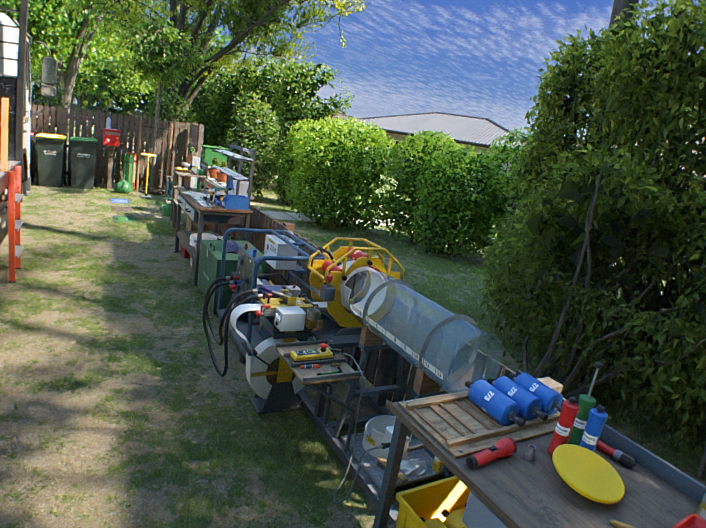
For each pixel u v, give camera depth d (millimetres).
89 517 1863
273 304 2727
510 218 4452
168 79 9147
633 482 1467
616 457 1569
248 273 3300
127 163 9395
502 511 1275
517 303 3820
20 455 2137
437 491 1915
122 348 3318
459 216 7529
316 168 8469
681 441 3127
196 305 4285
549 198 3557
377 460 2424
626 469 1534
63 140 8651
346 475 2405
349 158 8271
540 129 4604
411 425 1645
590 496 1306
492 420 1698
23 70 4428
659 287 3335
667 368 2852
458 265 7403
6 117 3849
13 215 3964
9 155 4590
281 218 9208
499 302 4070
